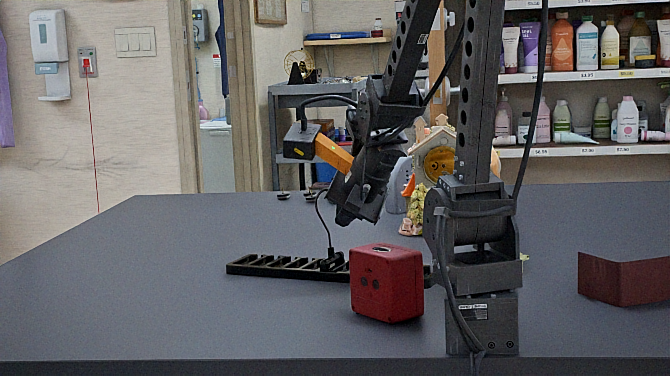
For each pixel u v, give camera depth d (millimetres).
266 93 5377
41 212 3933
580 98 3528
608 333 1143
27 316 1332
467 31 1051
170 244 1765
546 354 1079
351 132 1448
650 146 3228
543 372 1072
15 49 3832
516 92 3558
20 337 1236
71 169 3882
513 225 1097
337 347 1135
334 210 2035
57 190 3906
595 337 1130
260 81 5235
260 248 1696
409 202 1759
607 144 3291
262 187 5174
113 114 3817
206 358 1118
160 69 3758
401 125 1345
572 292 1325
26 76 3844
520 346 1110
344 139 5668
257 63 5173
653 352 1071
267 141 5375
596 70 3231
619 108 3302
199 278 1499
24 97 3860
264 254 1579
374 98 1326
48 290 1470
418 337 1159
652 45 3385
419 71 6291
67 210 3915
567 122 3419
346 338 1167
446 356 1086
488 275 1084
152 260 1641
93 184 3879
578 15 3480
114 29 3759
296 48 6302
